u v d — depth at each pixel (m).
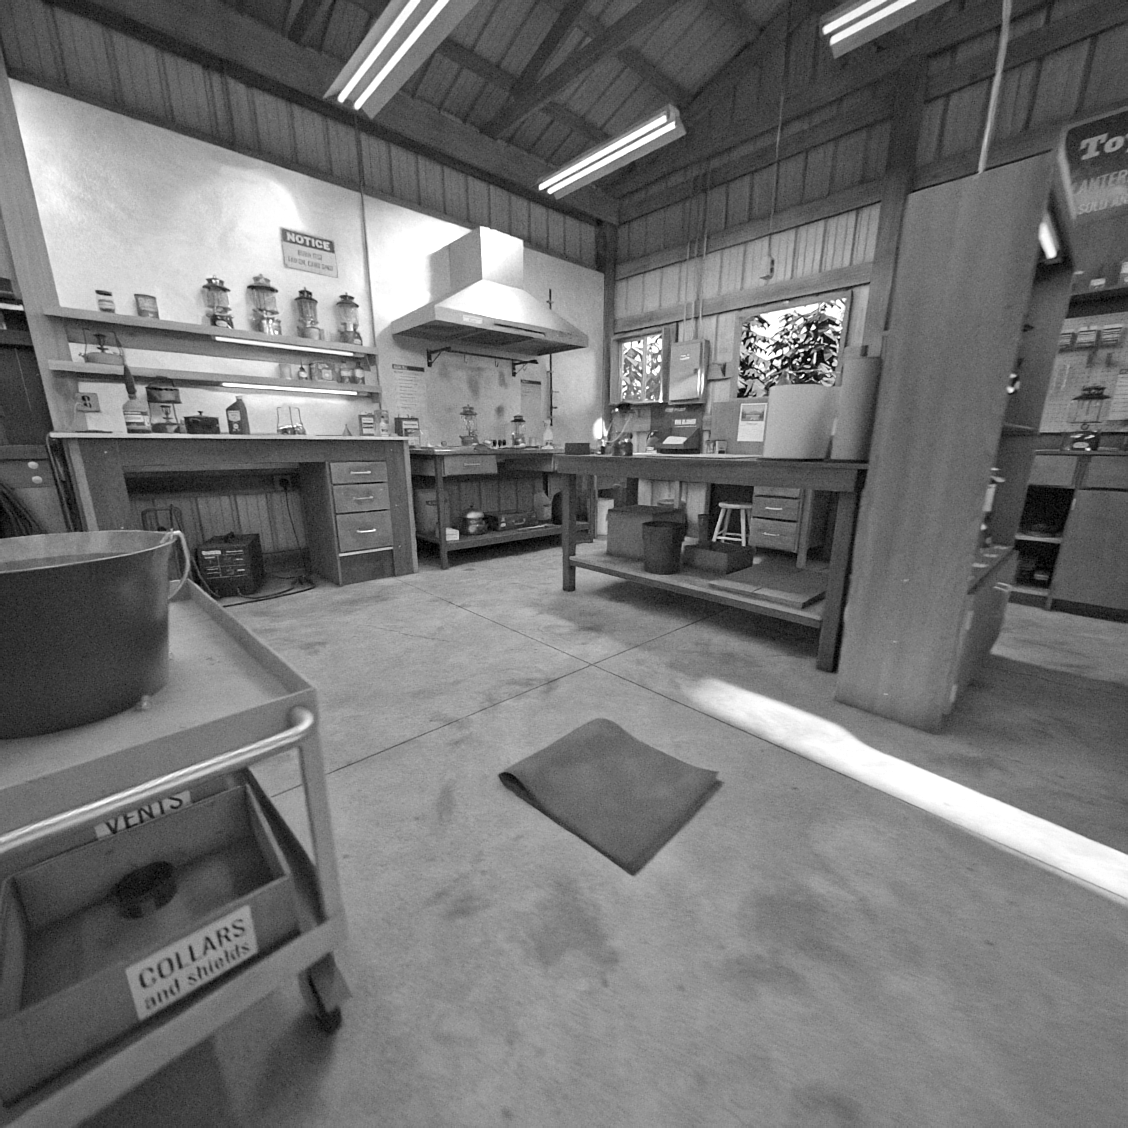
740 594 2.462
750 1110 0.745
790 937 1.006
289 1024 0.852
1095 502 2.753
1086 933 1.016
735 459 2.401
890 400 1.637
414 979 0.924
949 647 1.634
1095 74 2.859
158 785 0.537
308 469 3.497
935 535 1.610
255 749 0.601
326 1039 0.831
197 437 2.714
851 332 3.952
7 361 2.728
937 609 1.640
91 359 2.768
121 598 0.708
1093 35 2.832
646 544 2.830
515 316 3.966
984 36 3.152
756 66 4.123
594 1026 0.851
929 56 3.285
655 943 0.993
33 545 0.825
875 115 3.583
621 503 6.004
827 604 2.127
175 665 0.901
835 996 0.899
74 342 2.815
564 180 3.816
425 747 1.627
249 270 3.301
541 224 4.912
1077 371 3.055
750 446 4.654
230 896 0.886
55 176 2.666
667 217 4.925
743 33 3.903
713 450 4.743
